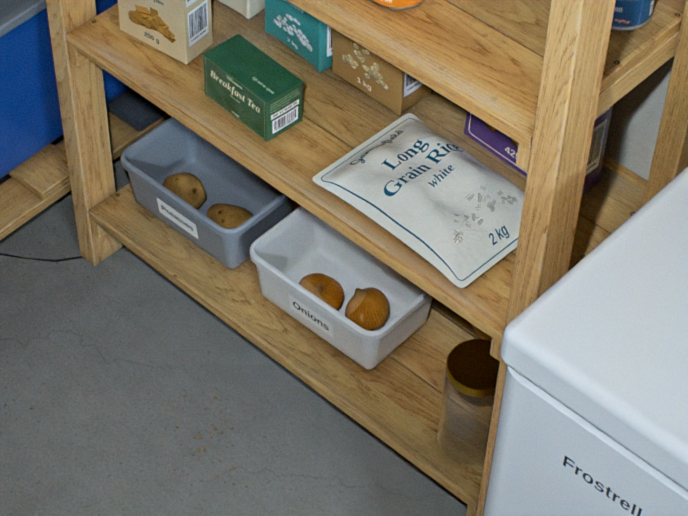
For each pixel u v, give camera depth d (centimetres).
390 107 229.9
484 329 206.4
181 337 270.0
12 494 248.6
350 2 193.7
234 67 225.2
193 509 247.7
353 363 249.1
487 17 192.4
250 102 224.0
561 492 172.1
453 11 193.0
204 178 274.2
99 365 265.8
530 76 185.6
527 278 193.7
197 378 264.4
